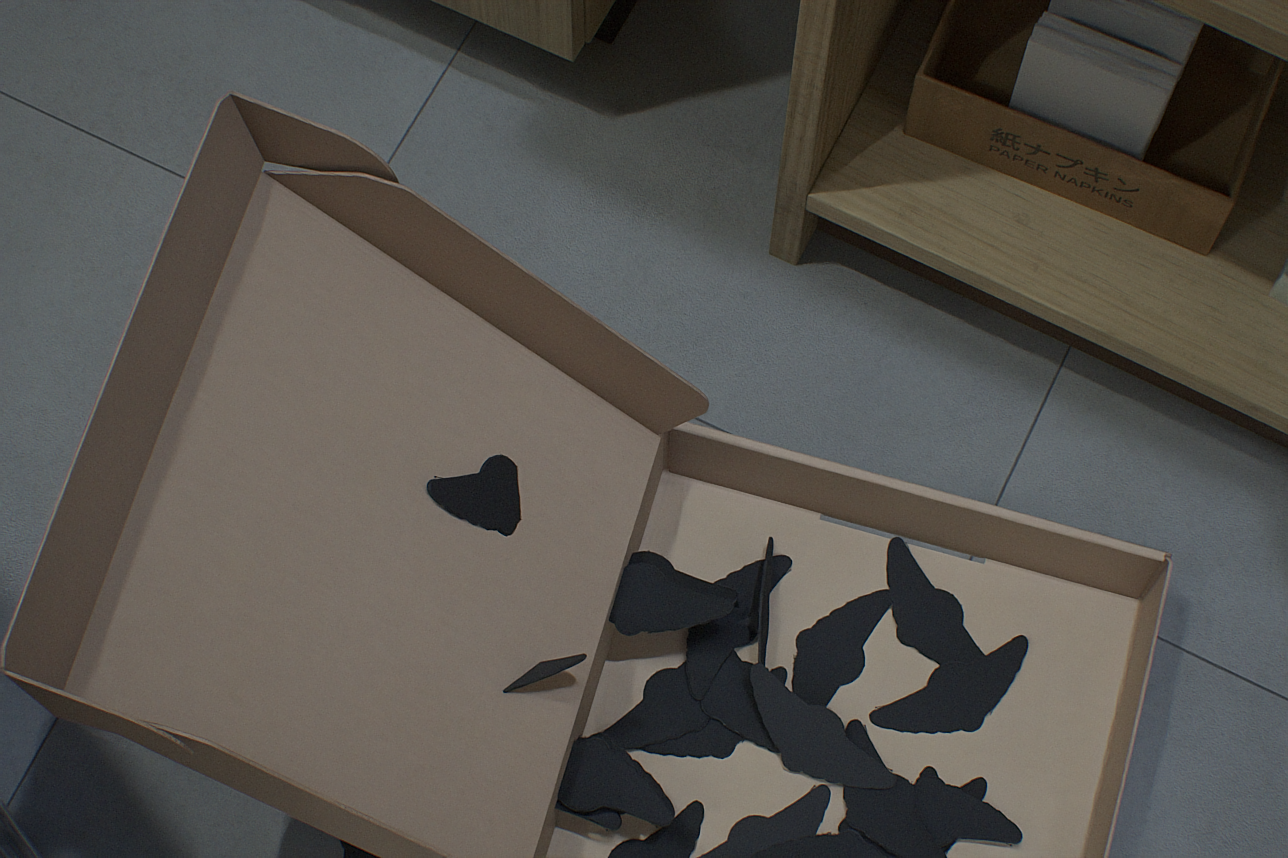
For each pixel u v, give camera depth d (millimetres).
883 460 1410
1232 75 1390
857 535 1391
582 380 1287
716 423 1418
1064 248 1351
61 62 1504
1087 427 1419
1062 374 1432
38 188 1471
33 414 1415
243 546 1128
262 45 1509
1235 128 1377
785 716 1329
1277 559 1390
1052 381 1430
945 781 1337
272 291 1150
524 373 1263
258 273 1145
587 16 1388
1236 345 1331
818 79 1235
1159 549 1392
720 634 1359
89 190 1471
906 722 1347
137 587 1083
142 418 1075
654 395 1277
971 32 1398
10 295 1444
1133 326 1334
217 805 1331
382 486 1190
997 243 1352
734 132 1489
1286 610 1379
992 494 1403
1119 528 1396
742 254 1458
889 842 1311
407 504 1201
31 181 1473
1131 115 1287
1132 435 1418
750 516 1395
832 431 1417
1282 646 1371
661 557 1348
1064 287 1342
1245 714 1356
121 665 1074
